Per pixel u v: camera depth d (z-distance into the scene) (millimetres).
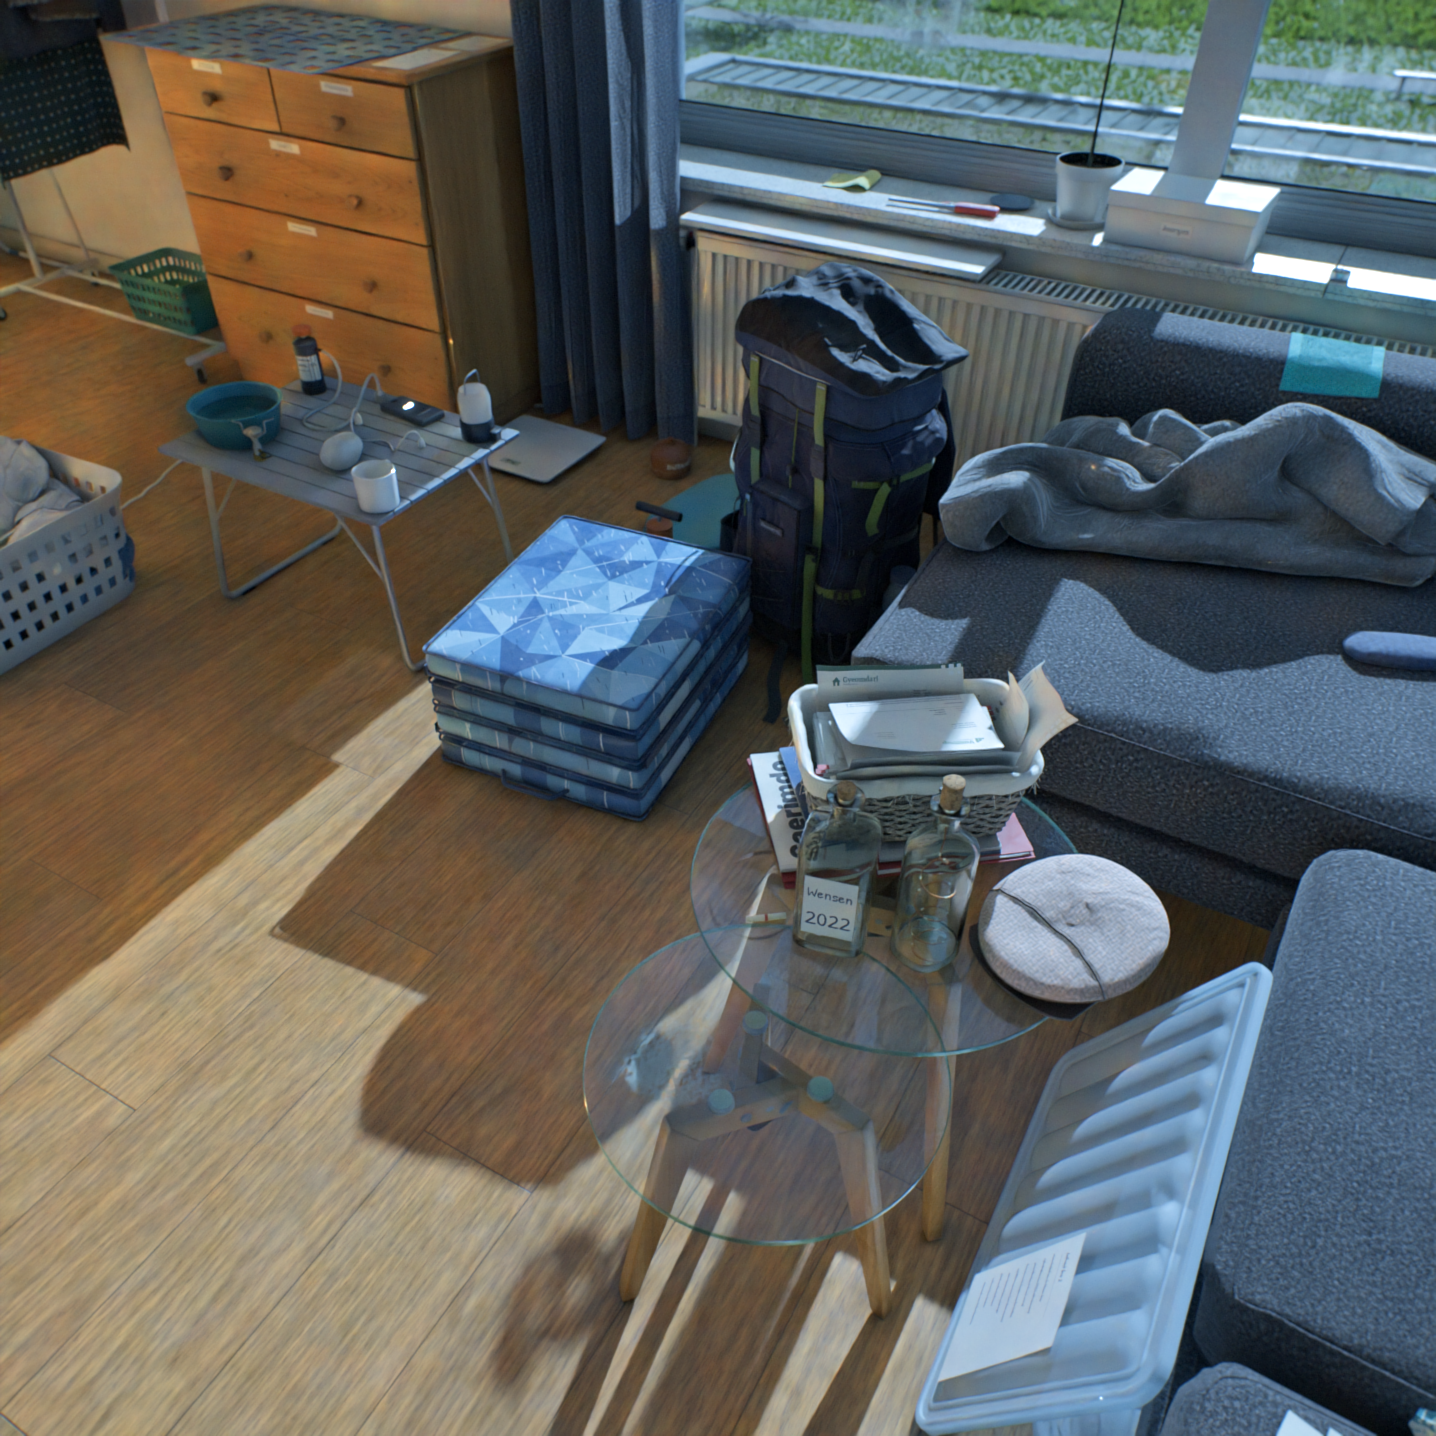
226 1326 1516
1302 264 2507
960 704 1521
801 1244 1598
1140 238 2582
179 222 4096
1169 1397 1230
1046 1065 1814
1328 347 2218
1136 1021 1682
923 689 1548
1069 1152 1570
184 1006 1893
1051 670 1890
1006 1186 1648
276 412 2499
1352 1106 1283
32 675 2552
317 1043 1839
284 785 2289
